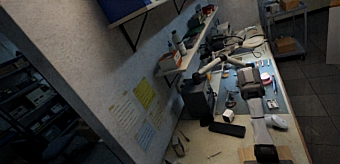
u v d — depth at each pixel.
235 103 1.097
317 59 2.203
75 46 0.602
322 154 1.276
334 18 1.762
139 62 0.919
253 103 0.633
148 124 0.905
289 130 0.794
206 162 0.835
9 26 0.479
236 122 0.969
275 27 3.637
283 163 0.666
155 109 0.986
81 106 0.626
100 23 0.719
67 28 0.585
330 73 1.911
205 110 1.062
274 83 1.084
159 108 1.025
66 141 2.308
